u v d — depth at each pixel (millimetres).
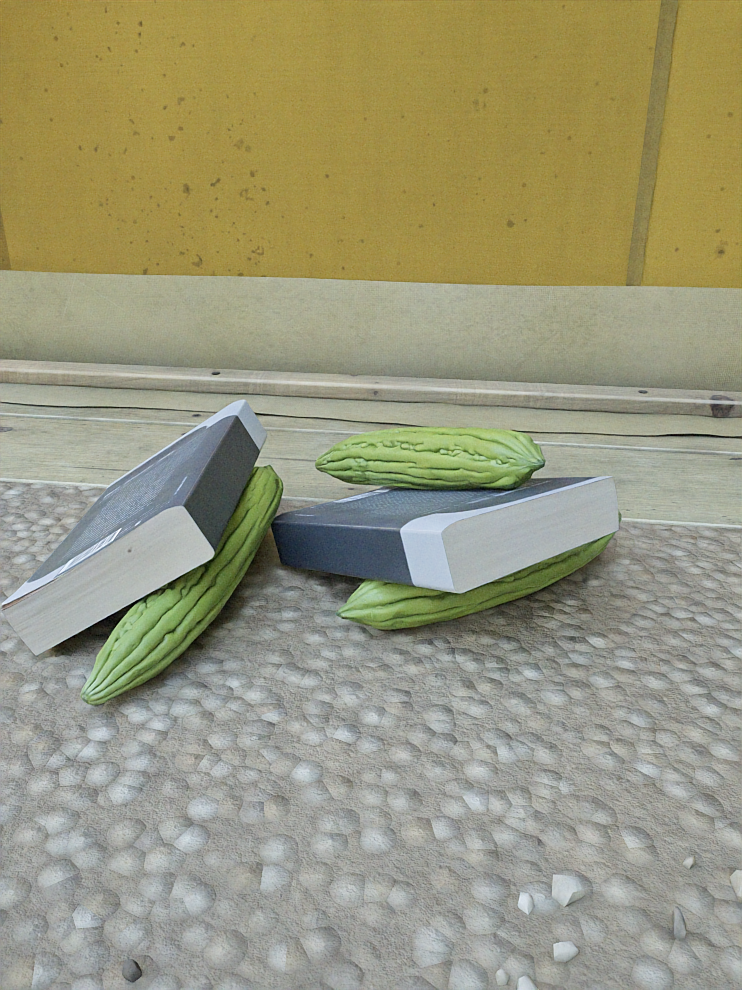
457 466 447
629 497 593
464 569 366
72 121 772
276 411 756
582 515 406
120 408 770
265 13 710
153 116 759
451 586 364
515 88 706
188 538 388
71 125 774
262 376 801
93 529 451
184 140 764
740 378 771
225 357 841
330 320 808
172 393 804
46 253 828
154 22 727
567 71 695
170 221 797
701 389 782
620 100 699
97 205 801
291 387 789
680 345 769
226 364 844
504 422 730
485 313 783
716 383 778
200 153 766
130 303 833
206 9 716
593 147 716
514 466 419
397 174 747
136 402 780
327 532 442
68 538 475
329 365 826
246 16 713
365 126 735
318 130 742
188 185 780
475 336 793
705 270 743
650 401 744
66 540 473
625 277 757
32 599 404
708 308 752
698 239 733
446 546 360
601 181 726
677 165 713
